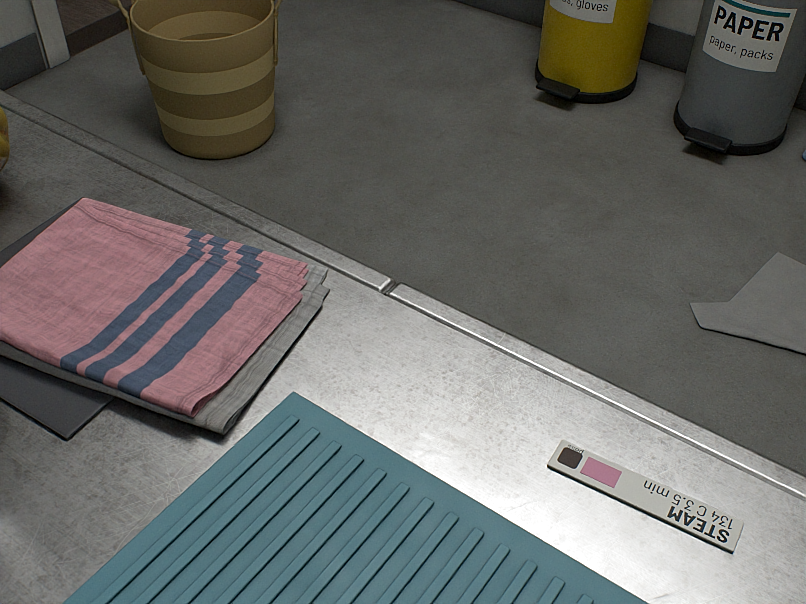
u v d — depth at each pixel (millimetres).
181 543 432
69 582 419
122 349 514
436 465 472
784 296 1907
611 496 459
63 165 667
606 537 441
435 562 427
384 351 532
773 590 422
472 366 524
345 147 2301
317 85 2528
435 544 431
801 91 2442
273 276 567
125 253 577
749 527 447
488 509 449
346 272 584
